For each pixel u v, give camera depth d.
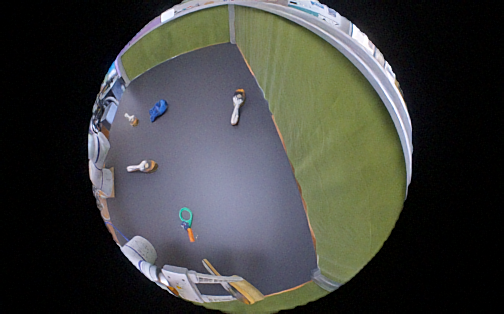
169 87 0.815
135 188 0.542
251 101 0.745
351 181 0.250
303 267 0.419
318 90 0.298
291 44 0.320
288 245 0.473
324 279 0.293
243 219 0.520
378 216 0.147
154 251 0.252
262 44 0.526
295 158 0.557
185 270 0.163
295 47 0.309
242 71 0.855
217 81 0.814
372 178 0.183
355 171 0.234
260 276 0.410
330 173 0.341
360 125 0.196
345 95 0.216
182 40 0.886
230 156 0.622
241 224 0.512
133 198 0.518
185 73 0.871
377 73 0.089
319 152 0.369
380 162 0.157
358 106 0.189
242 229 0.503
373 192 0.180
